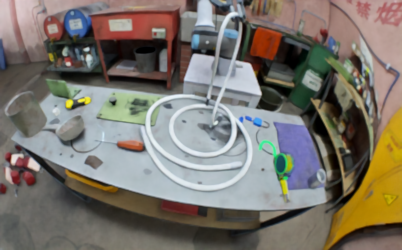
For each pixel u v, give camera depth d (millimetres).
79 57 2036
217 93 671
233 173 342
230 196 301
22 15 2016
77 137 423
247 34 1328
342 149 732
